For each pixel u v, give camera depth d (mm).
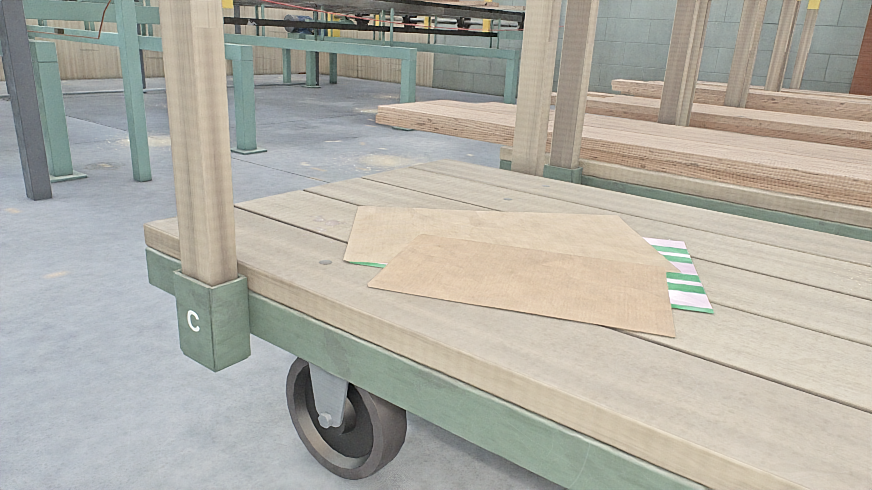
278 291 746
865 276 855
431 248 855
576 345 617
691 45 2066
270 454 945
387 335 651
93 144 3051
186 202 734
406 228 936
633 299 726
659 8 5416
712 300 747
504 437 585
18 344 1211
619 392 539
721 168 1388
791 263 890
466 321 654
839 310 737
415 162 3063
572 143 1500
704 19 2127
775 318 709
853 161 1432
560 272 796
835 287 808
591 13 1402
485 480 916
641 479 508
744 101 2967
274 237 874
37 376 1110
